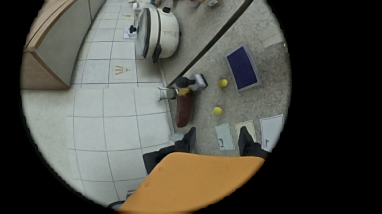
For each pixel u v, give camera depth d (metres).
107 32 0.596
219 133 0.198
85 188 0.181
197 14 0.263
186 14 0.318
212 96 0.238
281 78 0.072
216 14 0.193
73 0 0.230
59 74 0.285
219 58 0.211
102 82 0.441
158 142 0.393
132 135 0.377
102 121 0.364
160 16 0.327
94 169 0.249
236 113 0.162
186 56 0.349
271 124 0.081
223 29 0.193
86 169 0.235
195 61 0.327
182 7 0.334
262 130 0.095
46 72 0.208
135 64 0.542
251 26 0.114
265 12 0.075
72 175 0.191
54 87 0.312
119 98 0.435
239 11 0.135
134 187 0.256
